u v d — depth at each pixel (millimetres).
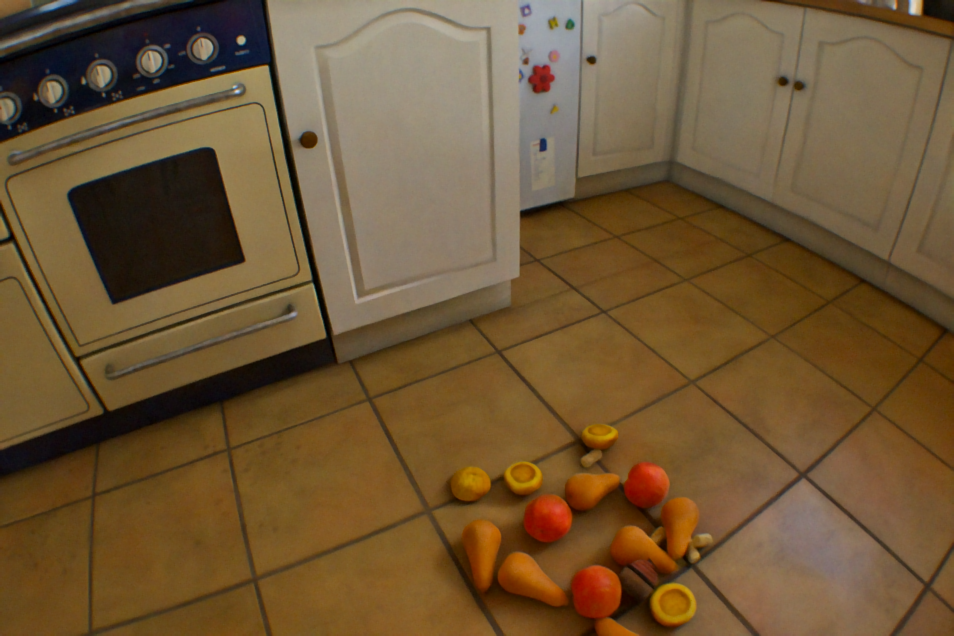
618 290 1501
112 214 1156
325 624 728
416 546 852
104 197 1124
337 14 803
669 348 1272
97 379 905
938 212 1172
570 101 1718
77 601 708
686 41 1819
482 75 1002
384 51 881
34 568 746
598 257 1668
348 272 1092
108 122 700
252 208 914
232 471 989
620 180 2123
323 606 754
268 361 1170
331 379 1221
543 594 736
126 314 879
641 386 1163
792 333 1298
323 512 910
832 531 801
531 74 1592
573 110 1744
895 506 818
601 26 1633
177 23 679
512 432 1067
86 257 786
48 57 592
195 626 705
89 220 1076
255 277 988
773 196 1726
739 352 1245
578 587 711
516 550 840
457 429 1080
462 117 1031
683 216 1932
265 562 817
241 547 840
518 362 1252
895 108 1191
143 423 1073
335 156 950
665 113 1983
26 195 675
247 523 883
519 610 749
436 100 984
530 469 940
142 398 981
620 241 1759
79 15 545
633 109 1894
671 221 1897
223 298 973
